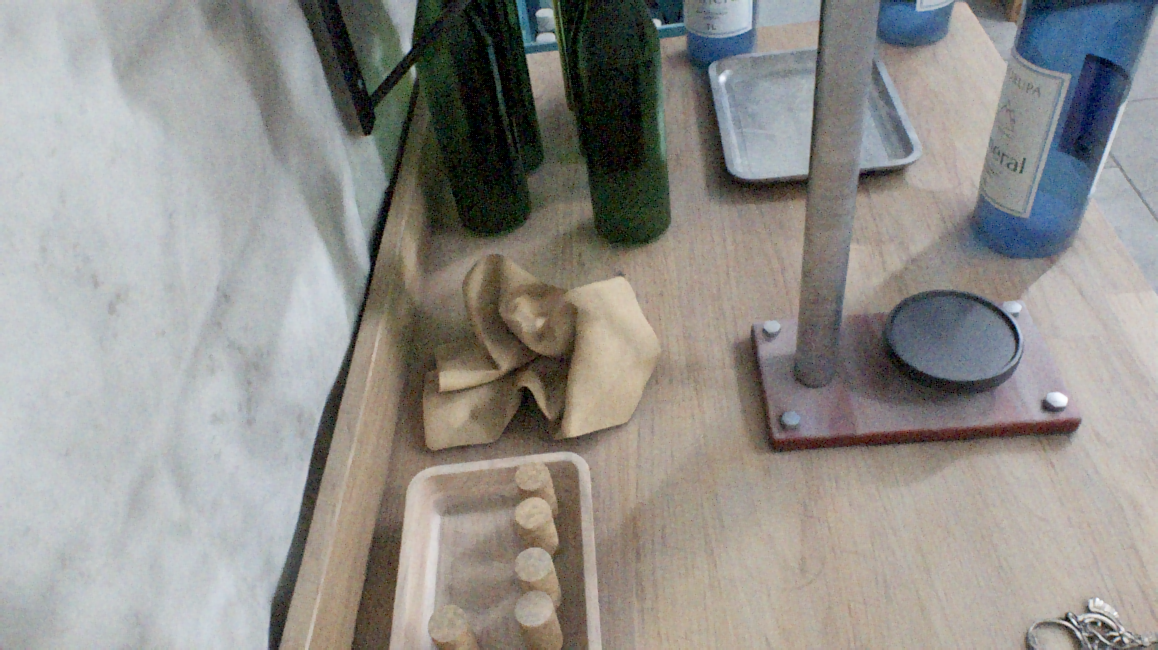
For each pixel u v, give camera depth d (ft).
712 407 2.239
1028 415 2.037
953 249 2.519
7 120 1.148
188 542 1.479
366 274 2.439
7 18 1.193
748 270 2.571
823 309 1.986
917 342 2.107
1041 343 2.177
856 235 2.614
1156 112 7.444
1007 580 1.828
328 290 2.141
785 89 3.194
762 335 2.316
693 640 1.826
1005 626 1.764
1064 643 1.727
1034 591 1.805
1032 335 2.198
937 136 2.892
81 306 1.251
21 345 1.137
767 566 1.918
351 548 1.941
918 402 2.102
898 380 2.155
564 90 3.402
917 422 2.063
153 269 1.431
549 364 2.386
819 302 1.974
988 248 2.503
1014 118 2.229
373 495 2.109
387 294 2.358
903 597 1.831
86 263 1.266
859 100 1.620
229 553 1.650
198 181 1.600
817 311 1.995
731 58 3.288
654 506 2.060
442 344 2.520
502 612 1.897
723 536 1.982
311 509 1.994
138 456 1.379
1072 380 2.153
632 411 2.233
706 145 3.028
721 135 2.955
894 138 2.901
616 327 2.234
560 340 2.229
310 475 2.036
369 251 2.609
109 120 1.364
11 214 1.135
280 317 1.872
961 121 2.930
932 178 2.748
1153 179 6.878
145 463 1.407
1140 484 1.940
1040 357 2.148
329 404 2.185
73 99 1.289
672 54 3.482
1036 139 2.208
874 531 1.943
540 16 5.491
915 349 2.093
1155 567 1.808
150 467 1.425
